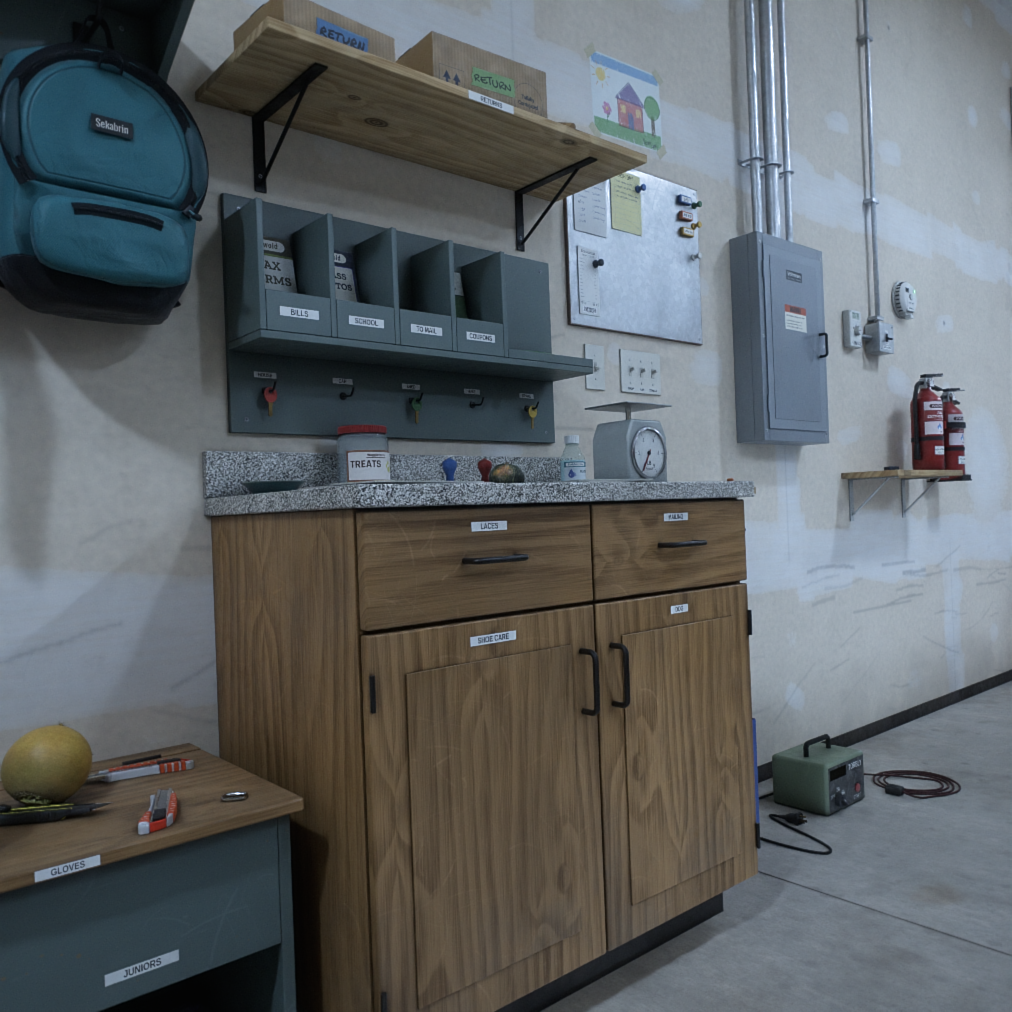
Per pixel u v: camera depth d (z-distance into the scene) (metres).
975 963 1.584
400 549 1.215
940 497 3.549
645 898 1.525
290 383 1.664
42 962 1.018
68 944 1.036
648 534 1.561
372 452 1.633
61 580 1.407
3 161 1.262
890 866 2.015
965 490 3.711
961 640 3.644
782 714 2.756
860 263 3.165
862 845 2.144
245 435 1.617
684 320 2.464
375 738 1.180
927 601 3.446
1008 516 4.014
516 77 1.736
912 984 1.523
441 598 1.259
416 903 1.213
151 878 1.100
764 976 1.567
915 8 3.519
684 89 2.512
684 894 1.600
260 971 1.268
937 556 3.516
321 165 1.736
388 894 1.187
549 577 1.399
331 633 1.242
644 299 2.353
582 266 2.196
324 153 1.741
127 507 1.477
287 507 1.310
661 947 1.684
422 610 1.236
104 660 1.446
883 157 3.304
